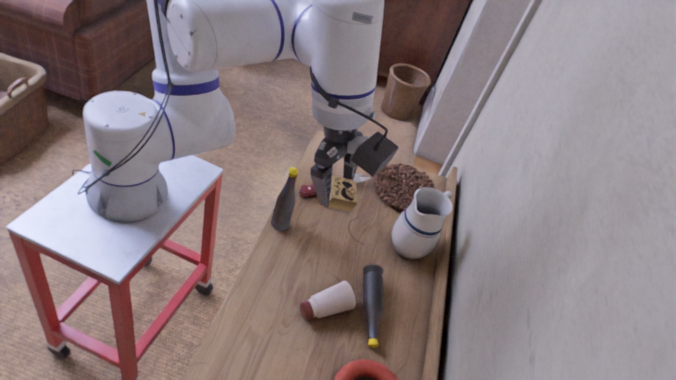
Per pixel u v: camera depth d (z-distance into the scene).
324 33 0.638
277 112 2.825
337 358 0.936
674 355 0.396
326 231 1.170
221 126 1.205
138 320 1.700
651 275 0.459
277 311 0.976
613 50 0.721
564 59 0.919
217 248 2.012
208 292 1.815
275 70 3.159
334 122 0.711
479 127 1.433
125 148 1.059
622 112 0.627
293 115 2.845
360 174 1.352
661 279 0.444
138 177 1.136
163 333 1.690
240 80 2.967
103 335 1.630
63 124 2.299
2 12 2.020
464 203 1.277
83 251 1.106
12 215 1.871
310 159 1.352
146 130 1.064
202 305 1.806
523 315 0.695
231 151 2.473
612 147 0.620
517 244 0.815
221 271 1.936
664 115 0.533
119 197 1.155
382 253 1.166
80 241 1.123
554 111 0.871
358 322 1.007
